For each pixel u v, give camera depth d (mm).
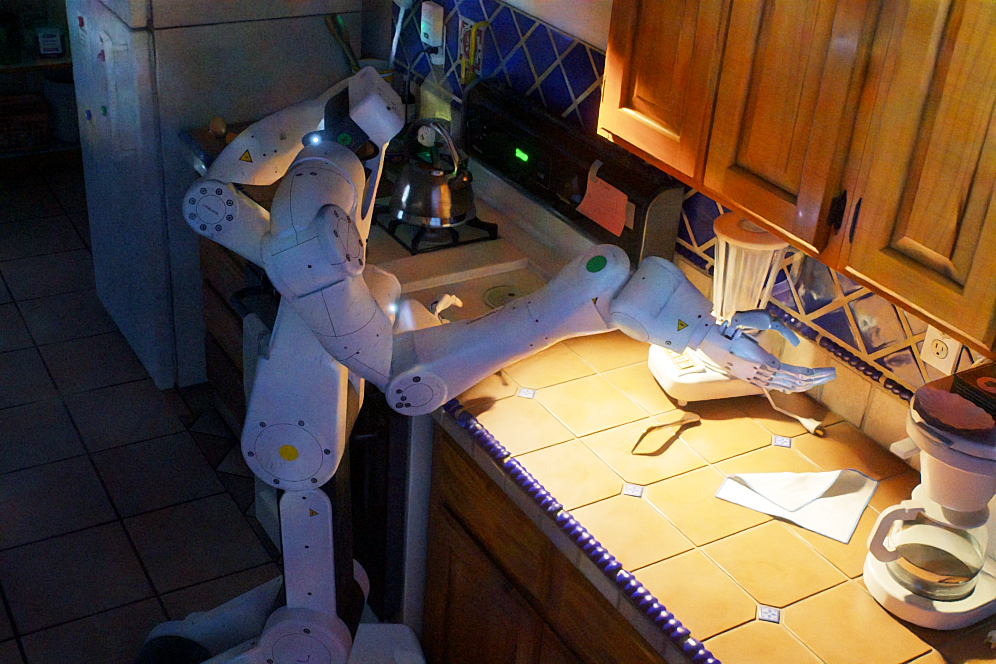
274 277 1529
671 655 1793
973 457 1657
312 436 1865
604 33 2685
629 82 2123
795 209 1828
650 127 2082
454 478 2356
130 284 3848
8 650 2894
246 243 1930
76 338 4144
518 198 2962
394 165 3228
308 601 2077
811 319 2312
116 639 2948
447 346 1684
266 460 1897
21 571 3131
